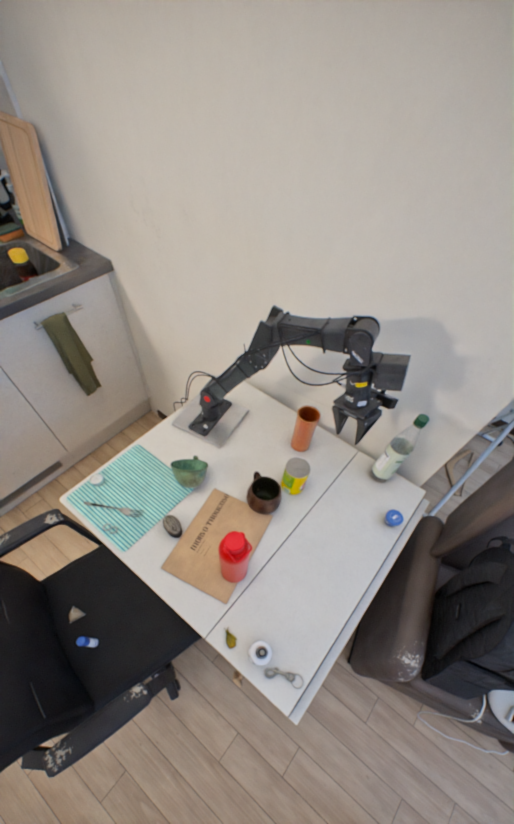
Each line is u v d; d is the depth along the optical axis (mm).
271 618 774
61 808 1119
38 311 1185
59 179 1138
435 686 971
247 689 1328
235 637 747
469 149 492
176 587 799
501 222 523
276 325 668
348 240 683
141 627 971
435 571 1029
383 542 891
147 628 971
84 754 658
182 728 1251
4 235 1269
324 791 1180
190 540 858
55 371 1371
